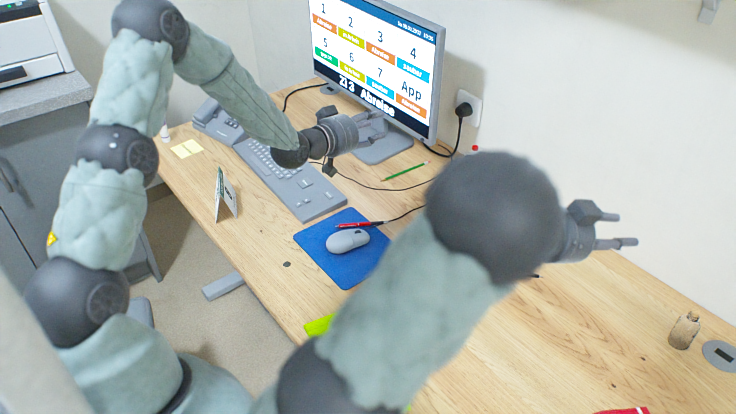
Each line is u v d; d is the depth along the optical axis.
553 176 1.416
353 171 1.603
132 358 0.693
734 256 1.124
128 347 0.697
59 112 1.687
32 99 1.607
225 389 0.798
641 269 1.306
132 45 0.741
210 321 2.121
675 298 1.241
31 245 1.855
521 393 1.069
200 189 1.547
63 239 0.678
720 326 1.184
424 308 0.386
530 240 0.366
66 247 0.677
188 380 0.777
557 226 0.377
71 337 0.664
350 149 1.145
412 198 1.508
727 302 1.178
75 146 0.718
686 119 1.087
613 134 1.227
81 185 0.694
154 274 2.252
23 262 1.869
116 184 0.696
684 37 1.029
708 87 1.031
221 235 1.407
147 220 2.557
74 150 0.718
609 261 1.326
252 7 2.408
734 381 1.088
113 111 0.720
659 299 1.239
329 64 1.701
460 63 1.518
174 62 0.825
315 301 1.242
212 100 1.756
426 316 0.385
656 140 1.153
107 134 0.705
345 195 1.521
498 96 1.455
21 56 1.624
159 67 0.756
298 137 1.043
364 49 1.528
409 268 0.388
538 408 1.046
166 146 1.707
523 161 0.383
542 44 1.280
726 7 0.957
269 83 2.592
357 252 1.351
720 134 1.048
